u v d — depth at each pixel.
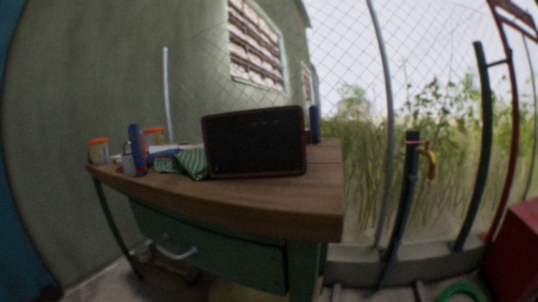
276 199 0.180
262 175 0.252
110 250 0.838
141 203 0.350
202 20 1.786
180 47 1.544
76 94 0.664
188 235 0.278
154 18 1.152
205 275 0.695
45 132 0.465
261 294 0.496
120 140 1.049
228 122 0.244
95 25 0.643
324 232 0.145
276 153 0.245
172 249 0.329
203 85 1.947
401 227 0.518
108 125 0.945
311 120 0.480
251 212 0.172
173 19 1.370
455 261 0.407
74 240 0.580
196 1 1.613
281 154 0.245
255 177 0.258
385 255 0.607
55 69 0.457
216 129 0.248
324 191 0.184
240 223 0.182
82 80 0.688
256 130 0.242
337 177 0.220
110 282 0.621
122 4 0.785
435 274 0.466
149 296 0.626
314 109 0.468
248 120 0.240
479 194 0.345
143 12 1.016
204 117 0.245
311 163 0.307
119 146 1.042
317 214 0.145
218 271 0.272
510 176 0.225
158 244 0.282
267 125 0.239
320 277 0.639
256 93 3.299
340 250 0.753
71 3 0.348
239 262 0.239
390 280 0.585
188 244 0.288
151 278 0.616
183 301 0.516
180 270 0.680
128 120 1.110
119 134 1.040
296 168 0.246
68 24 0.419
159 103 1.395
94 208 0.797
